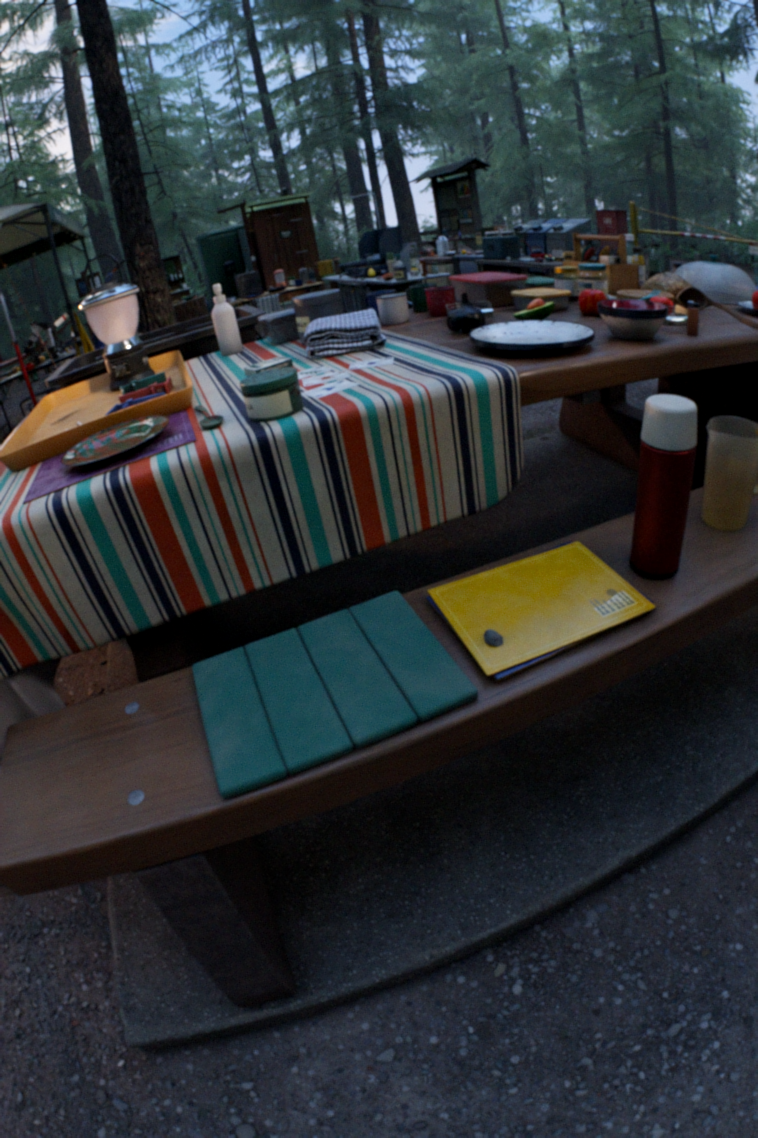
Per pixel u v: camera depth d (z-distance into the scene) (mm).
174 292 10030
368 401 850
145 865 655
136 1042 745
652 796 1047
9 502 792
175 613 901
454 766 1222
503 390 903
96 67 4056
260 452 816
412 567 1905
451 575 1832
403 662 787
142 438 889
